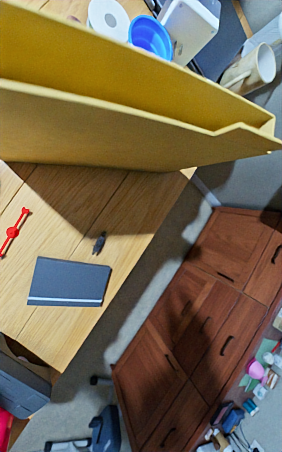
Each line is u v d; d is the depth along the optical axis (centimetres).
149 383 97.4
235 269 99.0
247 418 82.9
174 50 24.5
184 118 16.9
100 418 107.3
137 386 101.9
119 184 31.7
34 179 25.5
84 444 131.2
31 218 26.3
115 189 31.5
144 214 35.1
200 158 19.9
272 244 89.3
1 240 24.9
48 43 8.1
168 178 36.1
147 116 9.6
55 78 11.0
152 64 9.6
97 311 34.4
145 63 9.6
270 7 34.2
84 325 33.7
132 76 10.8
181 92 12.4
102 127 11.3
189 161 22.0
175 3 19.2
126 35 25.0
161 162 23.5
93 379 122.7
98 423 106.4
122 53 8.9
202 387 75.9
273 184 83.9
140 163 24.8
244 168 87.2
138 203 34.1
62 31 7.5
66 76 10.8
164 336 108.8
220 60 33.7
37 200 26.2
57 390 115.3
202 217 146.2
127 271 35.8
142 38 23.6
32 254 27.2
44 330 30.2
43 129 11.5
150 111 15.7
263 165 77.5
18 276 26.8
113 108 8.7
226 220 125.2
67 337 32.5
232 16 33.1
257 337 70.7
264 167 78.1
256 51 28.8
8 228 24.9
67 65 9.8
